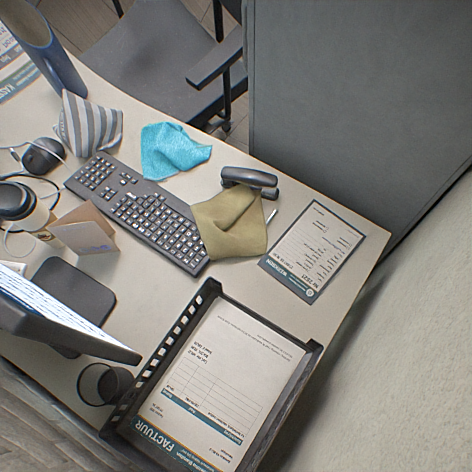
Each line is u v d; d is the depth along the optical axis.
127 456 0.520
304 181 0.880
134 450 0.560
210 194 0.786
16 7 0.791
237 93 1.192
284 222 0.769
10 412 0.532
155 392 0.601
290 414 1.002
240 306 0.645
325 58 0.547
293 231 0.759
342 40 0.516
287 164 0.858
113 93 0.866
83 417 0.655
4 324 0.266
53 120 0.840
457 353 0.272
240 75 1.162
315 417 0.657
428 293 0.437
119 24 1.197
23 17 0.798
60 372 0.677
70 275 0.717
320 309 0.718
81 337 0.365
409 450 0.256
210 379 0.608
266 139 0.817
